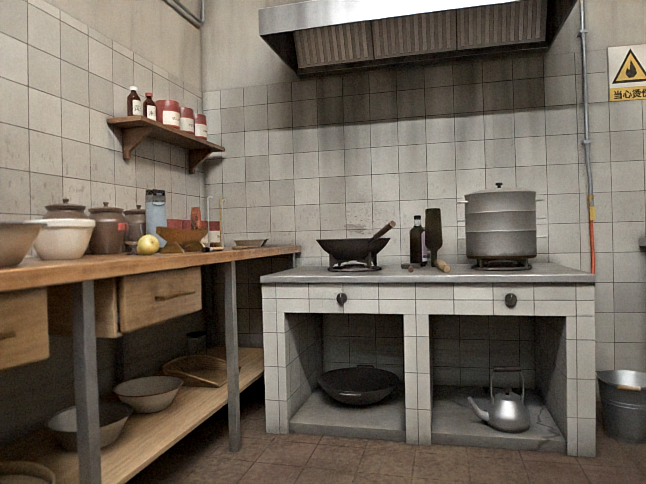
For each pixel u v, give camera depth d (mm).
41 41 1676
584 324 1752
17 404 1555
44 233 1287
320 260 2678
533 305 1796
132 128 2093
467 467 1714
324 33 2504
